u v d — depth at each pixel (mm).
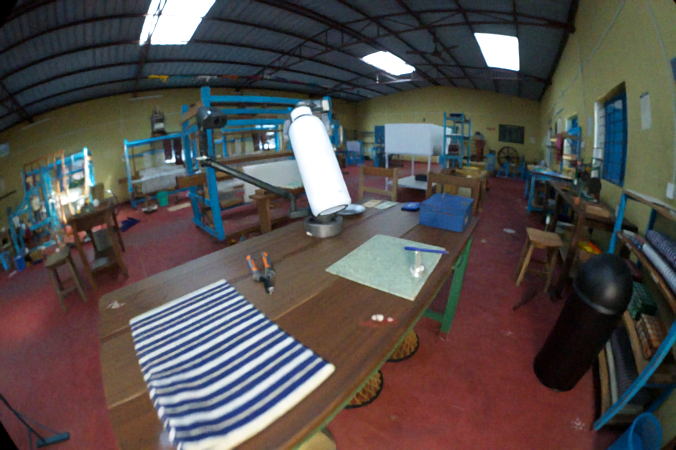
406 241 807
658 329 310
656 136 539
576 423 474
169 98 5760
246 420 236
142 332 358
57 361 593
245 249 776
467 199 1018
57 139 3005
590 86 1713
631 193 706
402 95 11344
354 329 432
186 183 2444
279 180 3221
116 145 4786
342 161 9563
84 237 2754
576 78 2238
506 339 1169
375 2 3209
